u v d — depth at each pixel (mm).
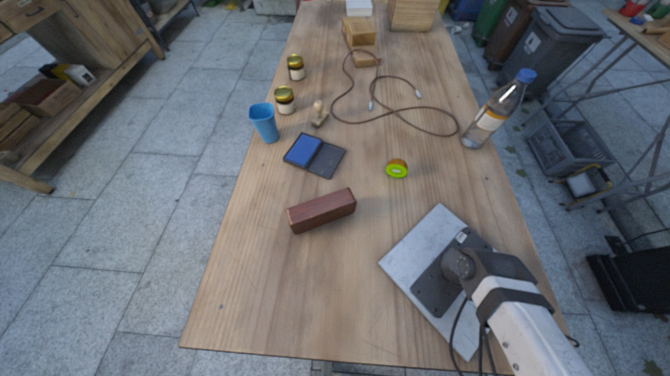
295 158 564
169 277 1204
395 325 389
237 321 391
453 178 553
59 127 1494
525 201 1468
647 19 1146
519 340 224
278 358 1026
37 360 1009
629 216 1333
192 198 1460
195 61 2305
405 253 443
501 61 2141
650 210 1330
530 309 239
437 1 846
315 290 418
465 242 446
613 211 1415
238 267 438
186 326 386
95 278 1198
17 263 1234
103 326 1083
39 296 1148
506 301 248
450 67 810
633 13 1152
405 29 941
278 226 484
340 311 400
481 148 606
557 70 1701
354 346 373
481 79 2177
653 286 997
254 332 382
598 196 1251
